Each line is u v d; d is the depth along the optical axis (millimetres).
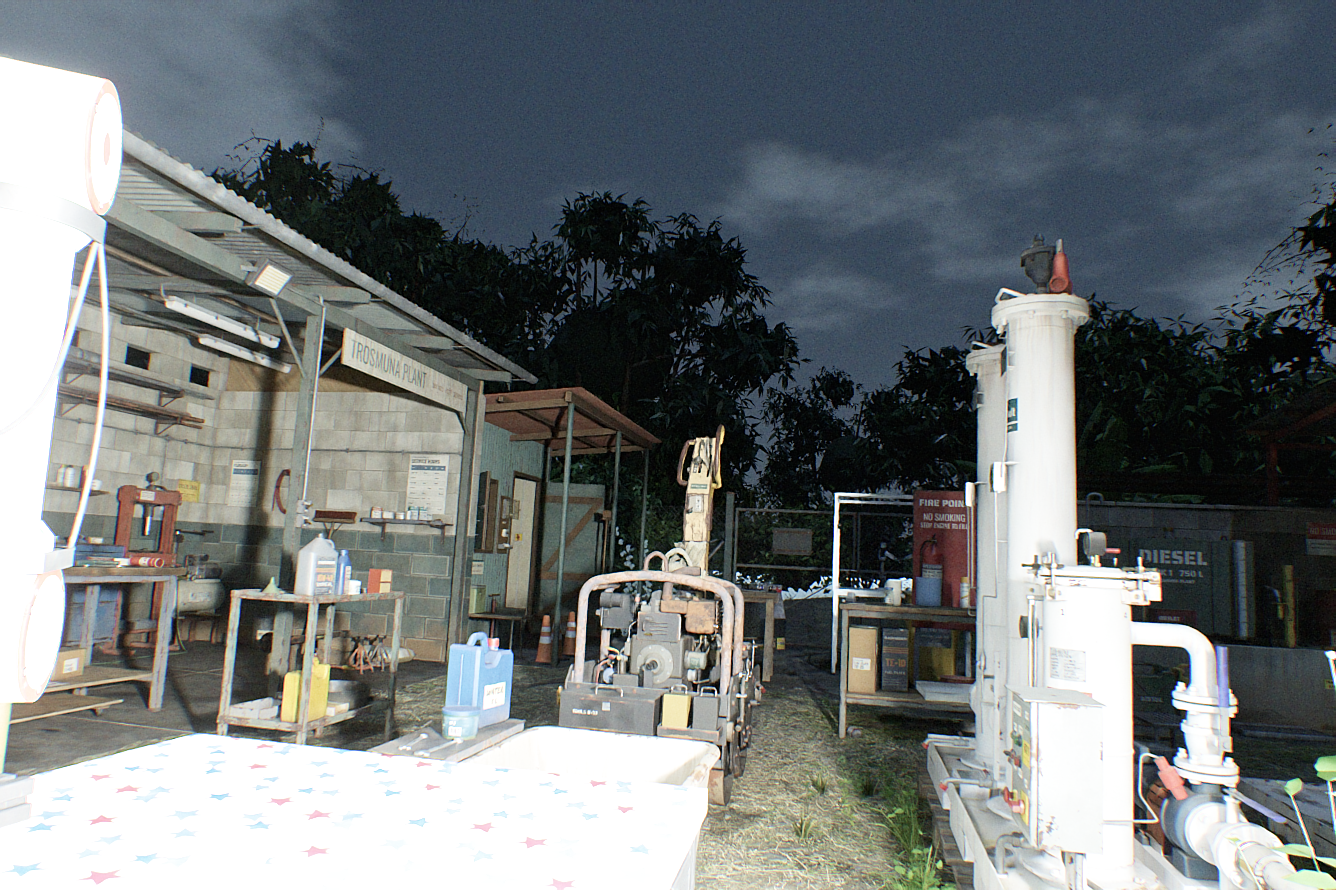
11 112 667
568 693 3510
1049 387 2942
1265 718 6389
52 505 7040
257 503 8669
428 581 8147
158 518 8071
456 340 6816
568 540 11290
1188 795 2267
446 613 8059
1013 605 2926
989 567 3602
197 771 1021
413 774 1067
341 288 5753
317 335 5750
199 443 8627
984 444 3697
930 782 3801
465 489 8083
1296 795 3593
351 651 7412
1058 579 2332
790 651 10665
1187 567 6918
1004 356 3028
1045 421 2929
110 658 6974
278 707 4044
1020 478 2954
